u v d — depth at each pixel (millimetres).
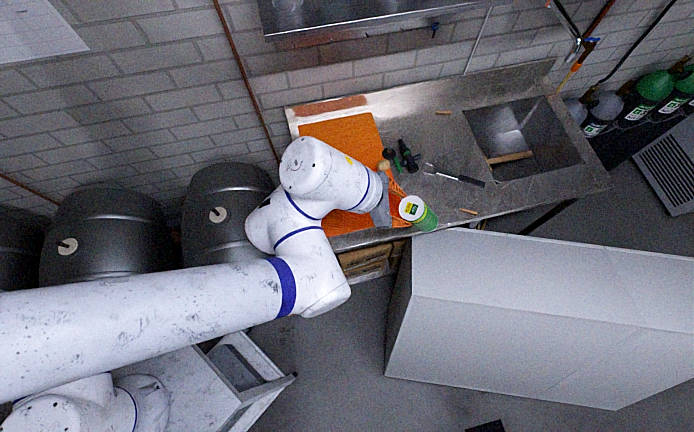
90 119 1004
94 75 879
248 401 917
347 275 1647
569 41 1201
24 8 704
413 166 1108
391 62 1088
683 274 1175
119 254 1088
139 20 782
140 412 755
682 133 1880
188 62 911
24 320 272
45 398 601
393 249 1479
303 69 1027
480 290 1069
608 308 1050
